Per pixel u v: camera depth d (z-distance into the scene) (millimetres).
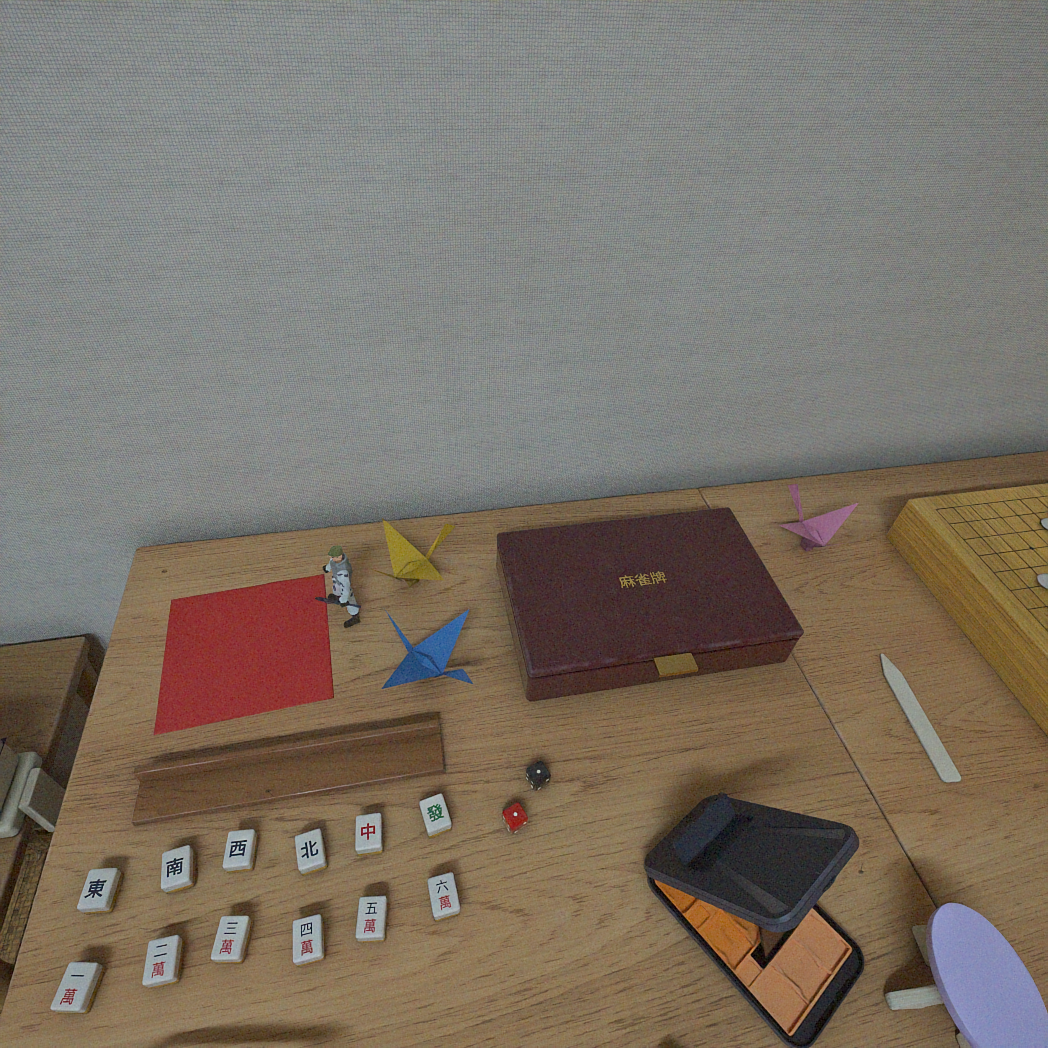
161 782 547
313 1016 448
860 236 663
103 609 827
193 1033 439
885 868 531
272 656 647
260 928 483
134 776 558
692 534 715
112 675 625
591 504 822
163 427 662
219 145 502
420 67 491
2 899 621
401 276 601
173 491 720
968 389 850
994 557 697
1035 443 957
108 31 443
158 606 684
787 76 545
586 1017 454
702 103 547
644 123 549
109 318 577
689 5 497
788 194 617
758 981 468
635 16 495
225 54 464
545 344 680
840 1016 460
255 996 454
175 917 486
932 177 633
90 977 444
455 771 573
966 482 883
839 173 612
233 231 546
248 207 536
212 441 685
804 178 609
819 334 740
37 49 443
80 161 492
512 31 487
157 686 619
